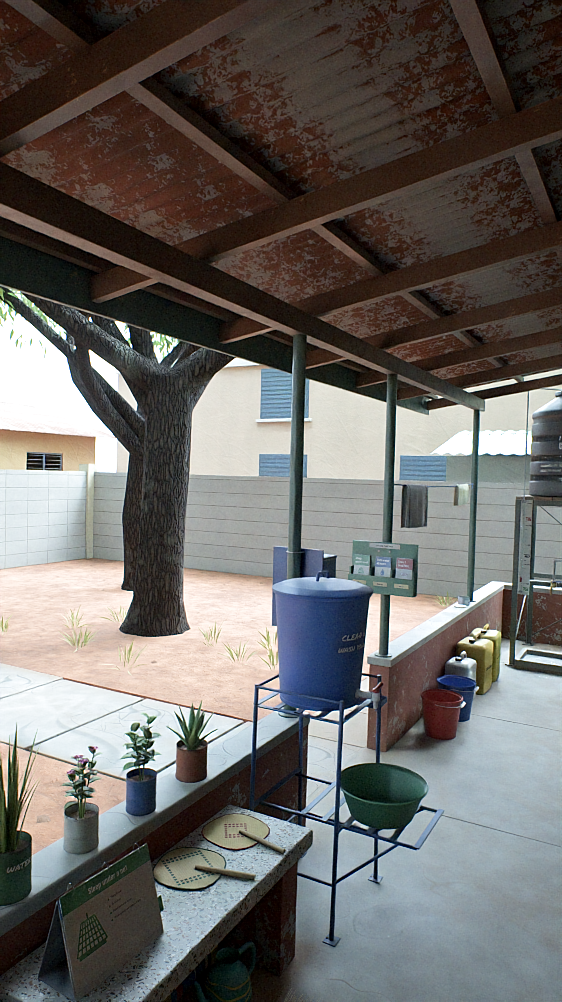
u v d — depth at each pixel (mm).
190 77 1636
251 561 11258
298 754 3092
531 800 3585
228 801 2583
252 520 11230
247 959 2339
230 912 1931
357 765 2741
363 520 10288
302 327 3012
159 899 1847
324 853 3030
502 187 2397
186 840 2297
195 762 2418
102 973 1659
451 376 5641
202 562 11734
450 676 4938
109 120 1761
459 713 4430
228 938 2375
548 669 5961
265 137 1906
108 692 5147
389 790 2713
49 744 4148
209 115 1792
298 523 3078
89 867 1927
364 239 2672
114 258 2021
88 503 12800
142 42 1349
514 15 1562
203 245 2347
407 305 3600
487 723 4702
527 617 7020
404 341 3822
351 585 2627
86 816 2002
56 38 1389
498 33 1600
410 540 9942
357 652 2591
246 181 2125
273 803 2901
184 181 2110
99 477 12826
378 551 4170
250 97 1736
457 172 1953
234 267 2791
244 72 1645
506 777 3855
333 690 2547
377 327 3932
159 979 1666
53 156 1877
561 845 3149
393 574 4103
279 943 2276
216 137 1815
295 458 3062
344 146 2019
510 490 9250
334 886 2452
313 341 3195
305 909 2636
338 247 2614
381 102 1816
